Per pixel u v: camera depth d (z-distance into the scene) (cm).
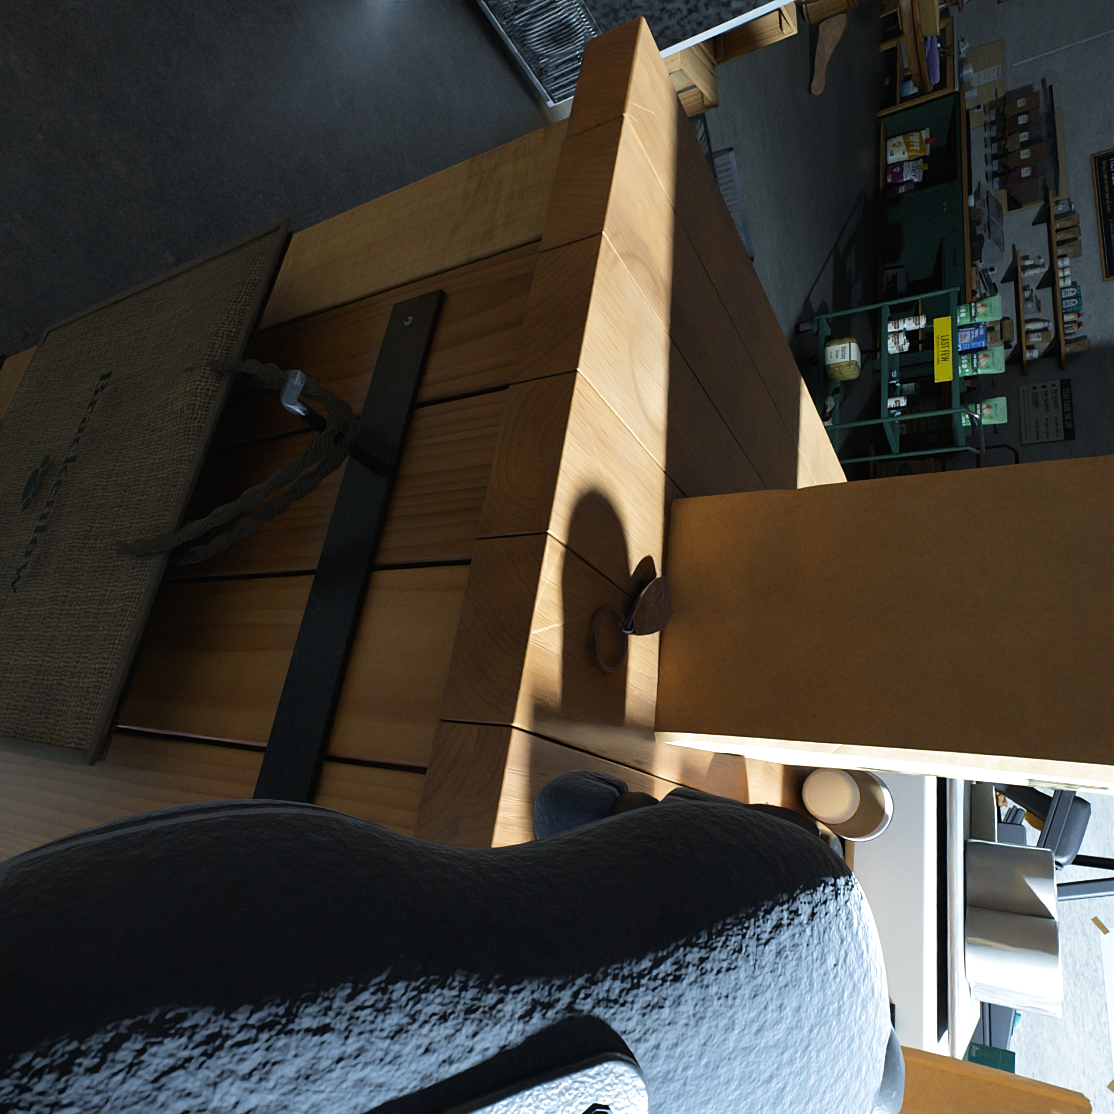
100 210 103.1
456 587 35.4
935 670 33.9
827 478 79.4
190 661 44.2
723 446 51.0
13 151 94.2
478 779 28.7
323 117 138.3
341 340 48.6
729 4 173.4
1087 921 229.1
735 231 55.4
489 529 33.3
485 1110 5.2
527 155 45.8
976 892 74.7
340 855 5.8
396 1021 5.2
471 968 5.6
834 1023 7.0
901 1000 66.7
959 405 375.9
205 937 5.0
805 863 7.4
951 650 33.9
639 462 39.4
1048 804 108.8
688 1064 6.1
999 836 123.7
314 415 36.7
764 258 394.0
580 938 6.1
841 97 617.9
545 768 30.6
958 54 801.3
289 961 5.1
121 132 106.0
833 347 434.5
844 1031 7.0
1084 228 695.8
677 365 44.5
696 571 41.0
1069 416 639.8
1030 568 33.1
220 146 119.5
